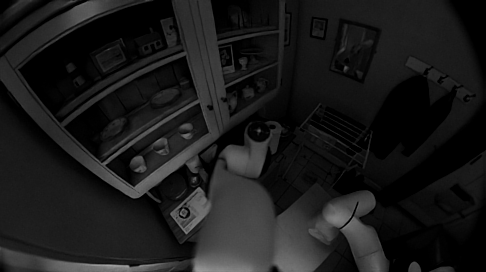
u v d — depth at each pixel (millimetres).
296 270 515
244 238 124
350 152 1026
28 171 133
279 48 698
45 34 106
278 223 707
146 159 670
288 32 1072
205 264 106
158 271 479
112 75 308
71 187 263
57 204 181
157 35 374
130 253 319
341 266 925
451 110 346
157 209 872
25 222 79
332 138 974
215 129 697
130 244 356
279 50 709
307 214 709
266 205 184
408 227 873
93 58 272
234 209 161
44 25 94
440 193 546
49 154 225
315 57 1217
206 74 495
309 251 568
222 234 129
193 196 860
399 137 821
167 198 870
